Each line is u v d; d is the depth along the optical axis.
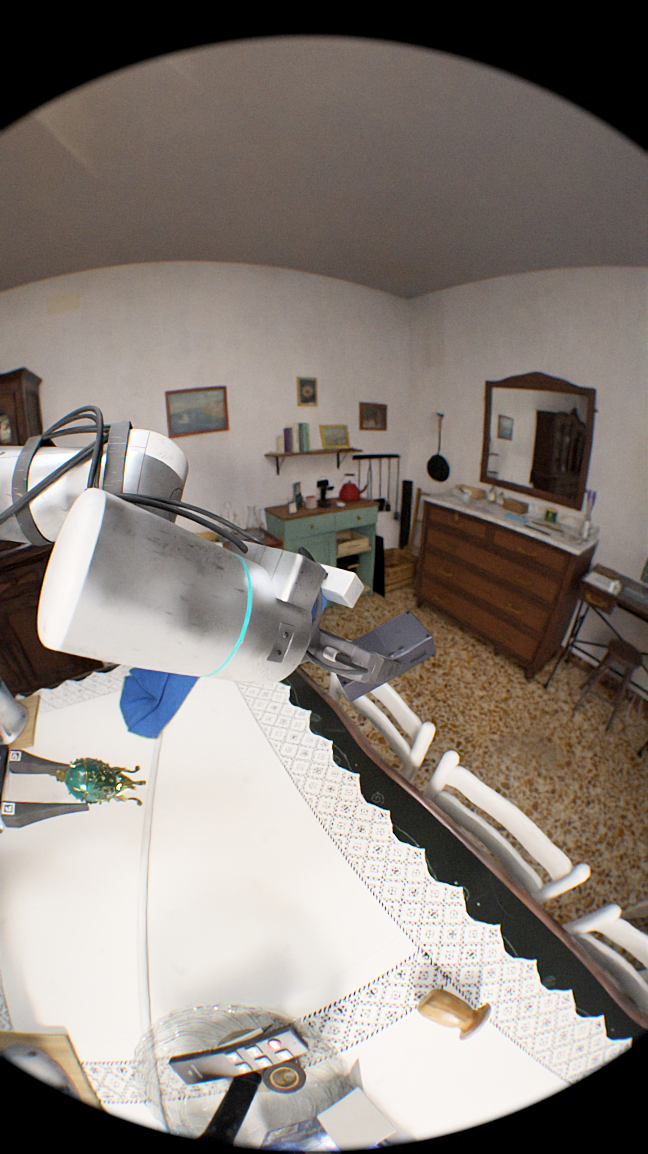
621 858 0.640
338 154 0.473
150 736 0.634
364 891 0.361
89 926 0.251
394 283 1.774
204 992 0.201
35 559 1.312
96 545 0.131
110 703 0.720
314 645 0.303
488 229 0.826
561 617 1.550
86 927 0.248
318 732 0.666
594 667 1.649
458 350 1.928
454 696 1.723
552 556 1.439
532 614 1.635
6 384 0.931
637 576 1.291
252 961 0.258
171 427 1.792
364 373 2.261
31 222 0.402
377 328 2.115
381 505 2.859
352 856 0.419
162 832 0.443
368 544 2.645
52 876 0.308
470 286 1.544
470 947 0.244
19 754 0.315
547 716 1.473
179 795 0.518
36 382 1.167
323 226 1.053
